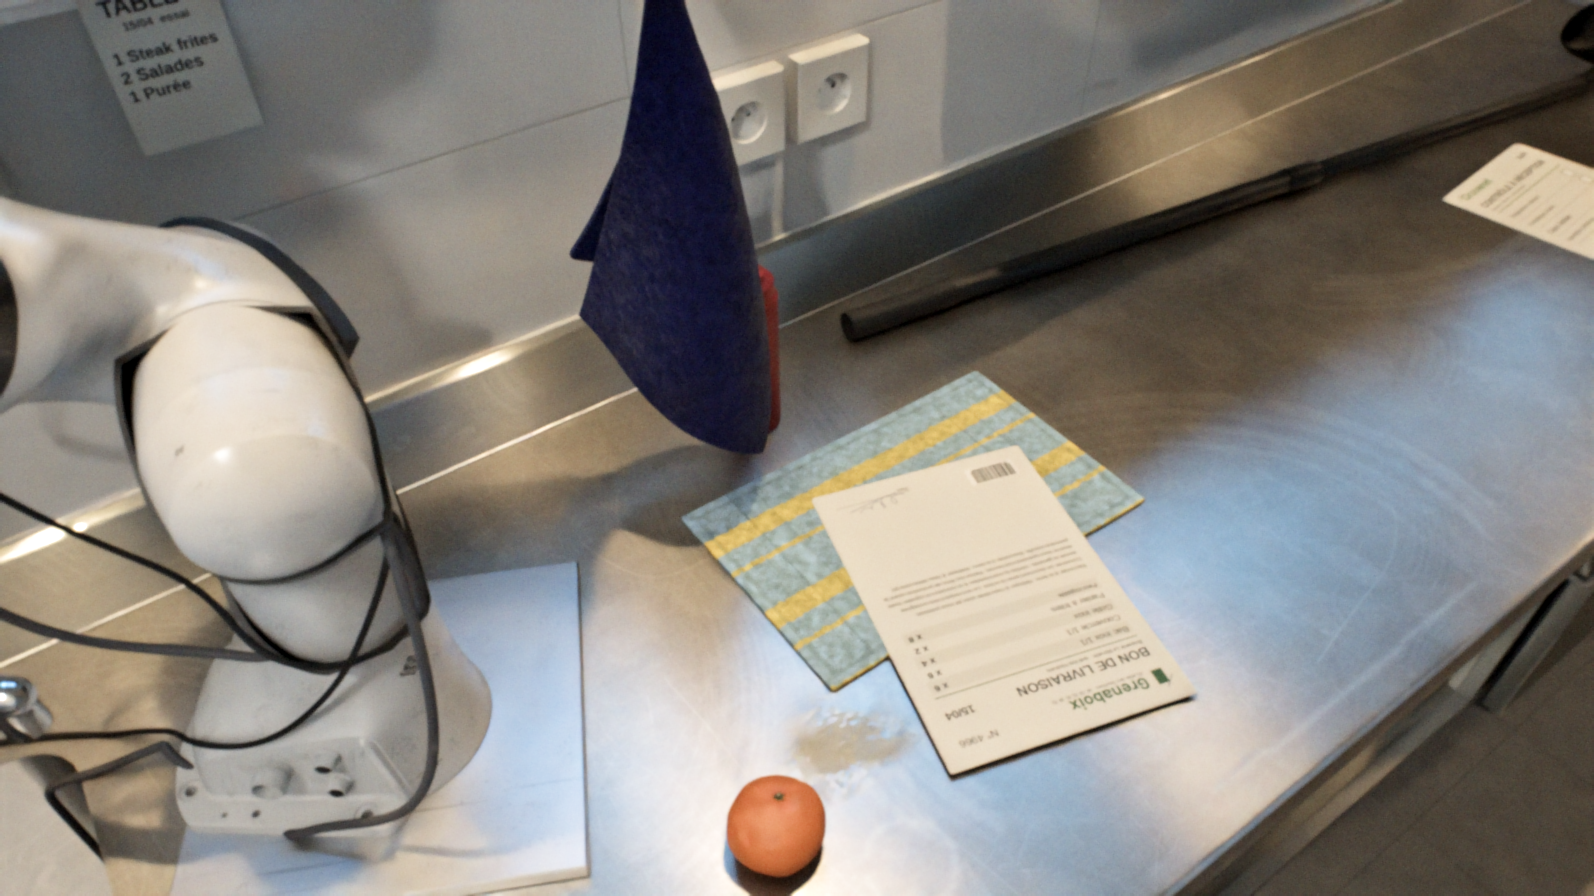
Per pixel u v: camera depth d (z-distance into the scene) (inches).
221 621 36.81
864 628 36.09
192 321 22.35
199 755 29.90
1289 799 32.02
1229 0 54.90
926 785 32.19
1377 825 68.95
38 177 29.11
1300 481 40.95
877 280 50.10
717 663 35.37
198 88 29.65
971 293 48.66
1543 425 43.01
